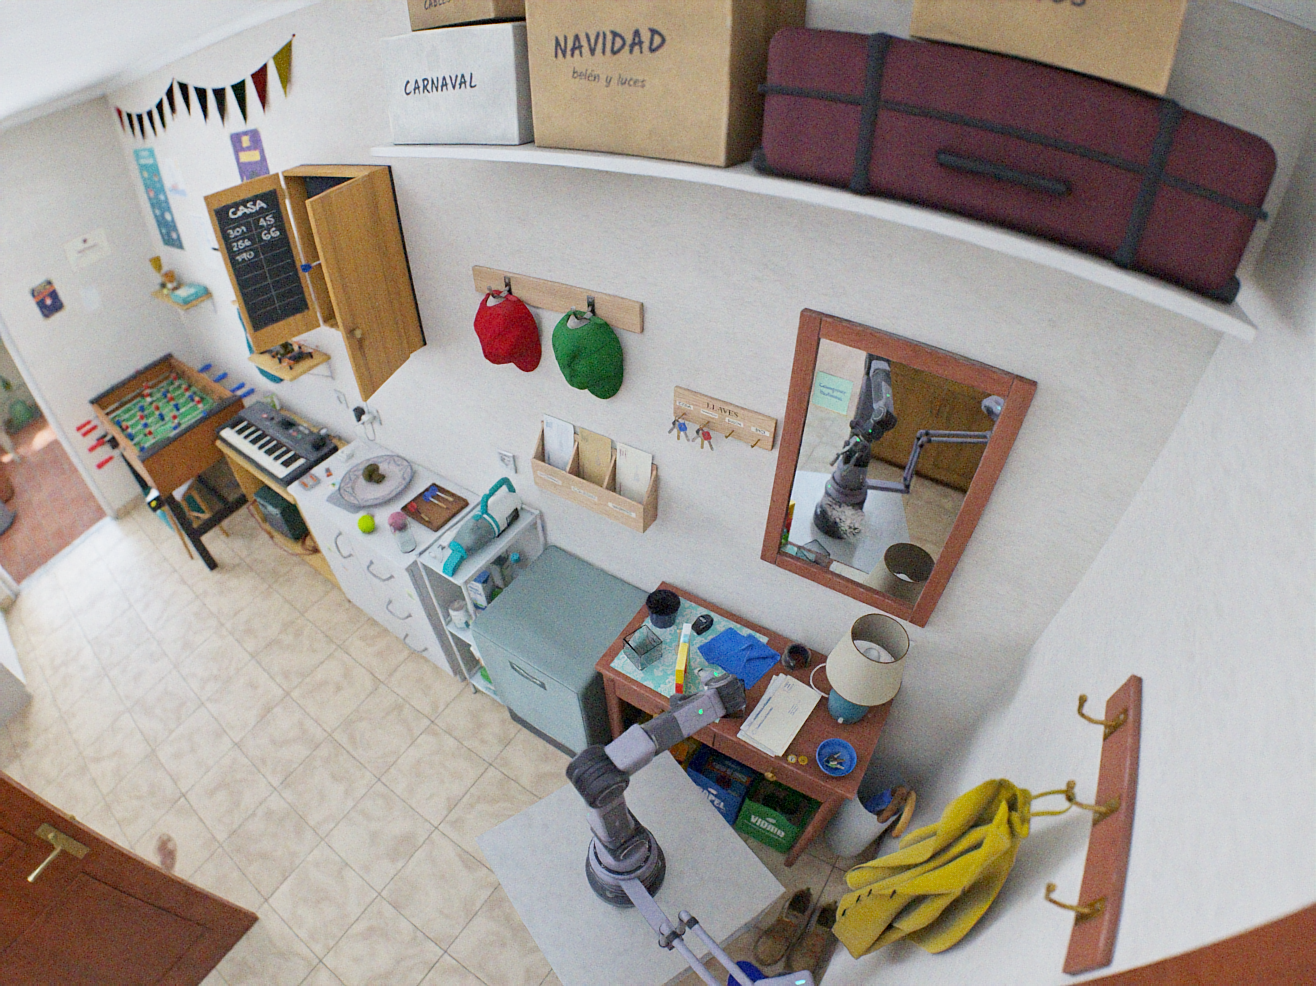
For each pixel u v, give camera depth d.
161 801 1.953
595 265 1.331
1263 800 0.337
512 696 2.073
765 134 0.701
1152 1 0.389
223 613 2.723
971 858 0.723
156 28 1.131
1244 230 0.461
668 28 0.677
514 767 2.243
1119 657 0.776
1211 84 0.537
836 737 1.490
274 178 1.610
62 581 2.795
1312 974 0.196
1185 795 0.456
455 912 1.806
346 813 2.042
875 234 0.967
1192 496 0.705
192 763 2.105
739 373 1.304
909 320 1.027
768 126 0.690
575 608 1.945
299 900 1.763
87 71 1.435
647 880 1.280
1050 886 0.497
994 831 0.666
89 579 2.824
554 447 1.781
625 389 1.516
